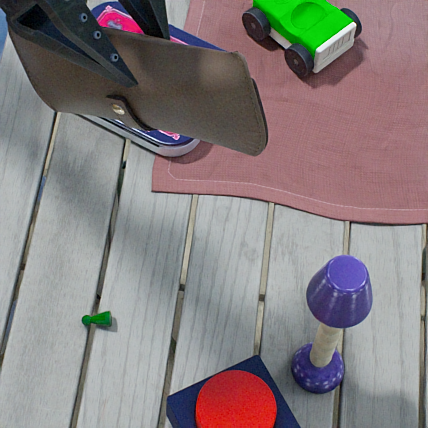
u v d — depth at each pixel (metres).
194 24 1.041
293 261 0.915
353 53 1.030
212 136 0.622
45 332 0.872
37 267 0.901
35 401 0.841
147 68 0.609
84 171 0.952
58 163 0.955
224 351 0.870
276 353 0.871
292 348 0.874
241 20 1.047
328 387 0.849
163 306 0.888
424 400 0.861
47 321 0.877
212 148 0.969
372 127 0.985
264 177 0.953
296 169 0.960
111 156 0.961
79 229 0.922
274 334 0.879
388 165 0.967
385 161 0.969
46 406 0.840
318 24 0.998
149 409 0.842
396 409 0.851
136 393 0.848
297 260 0.915
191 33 1.035
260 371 0.827
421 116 0.996
